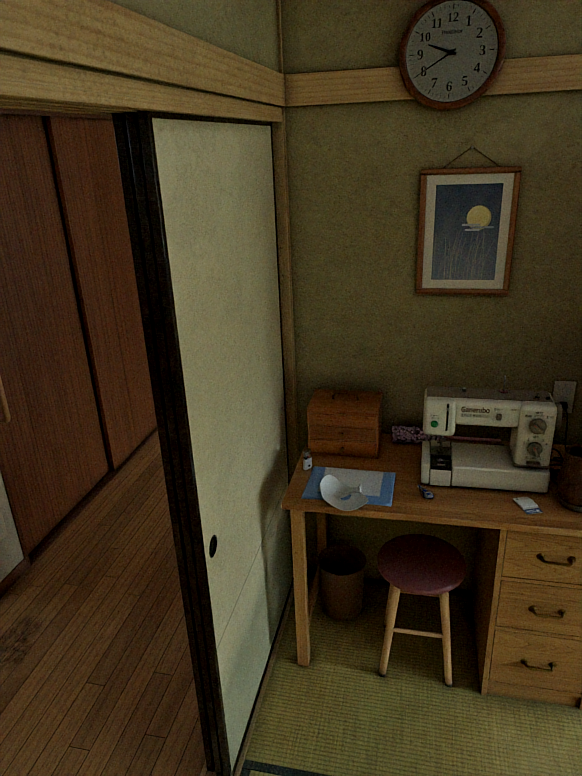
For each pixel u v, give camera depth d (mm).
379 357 2135
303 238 2025
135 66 913
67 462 3051
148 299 1214
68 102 789
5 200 2511
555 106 1715
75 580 2602
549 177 1790
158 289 1183
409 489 1870
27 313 2686
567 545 1696
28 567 2686
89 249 3091
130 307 3553
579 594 1751
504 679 1941
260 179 1750
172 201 1155
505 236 1876
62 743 1887
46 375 2845
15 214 2577
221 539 1553
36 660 2200
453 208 1876
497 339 2017
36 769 1810
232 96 1390
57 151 2786
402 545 2065
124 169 1111
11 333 2588
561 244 1857
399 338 2091
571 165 1765
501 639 1879
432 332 2057
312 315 2127
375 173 1893
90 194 3075
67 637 2298
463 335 2037
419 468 1986
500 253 1899
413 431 2142
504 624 1853
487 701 1964
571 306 1923
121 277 3431
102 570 2657
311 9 1752
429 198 1880
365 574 2536
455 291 1968
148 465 3522
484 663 1931
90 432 3252
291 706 1977
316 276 2067
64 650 2239
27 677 2130
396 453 2087
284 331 2143
